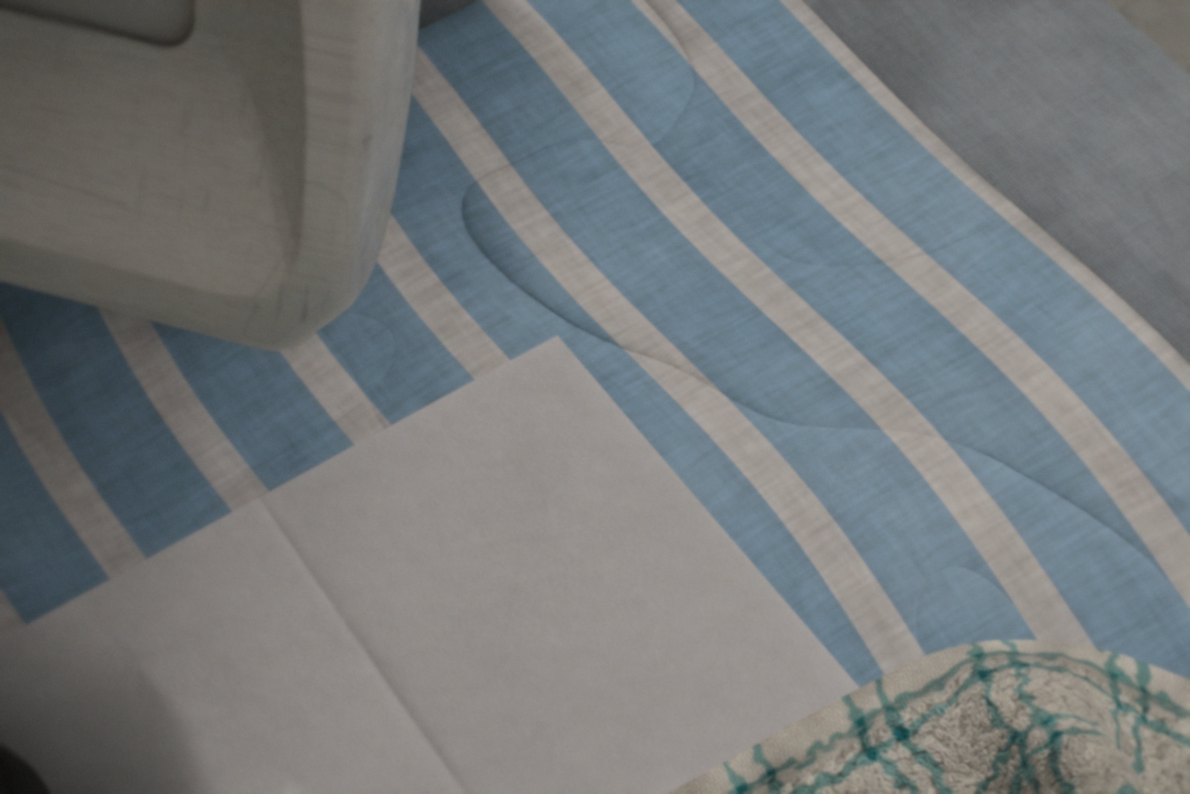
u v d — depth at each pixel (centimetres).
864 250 49.5
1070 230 49.8
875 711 41.7
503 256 50.1
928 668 42.1
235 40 28.6
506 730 42.3
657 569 44.5
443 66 54.1
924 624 43.4
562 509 45.5
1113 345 47.5
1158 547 44.1
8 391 48.3
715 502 45.5
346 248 29.5
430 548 45.1
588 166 51.7
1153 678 41.7
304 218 29.1
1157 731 40.9
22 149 29.2
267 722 42.7
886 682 42.1
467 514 45.6
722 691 42.6
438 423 47.1
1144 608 43.2
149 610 44.5
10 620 44.5
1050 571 43.9
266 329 29.9
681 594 44.1
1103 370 47.0
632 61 53.8
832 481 45.7
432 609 44.2
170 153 29.1
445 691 42.9
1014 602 43.5
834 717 41.6
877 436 46.3
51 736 42.6
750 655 43.1
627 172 51.5
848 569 44.3
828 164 51.3
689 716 42.3
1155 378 46.8
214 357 48.6
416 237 50.6
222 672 43.4
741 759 41.2
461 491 46.0
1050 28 54.0
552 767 41.8
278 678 43.3
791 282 49.1
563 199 51.1
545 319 48.8
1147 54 53.4
